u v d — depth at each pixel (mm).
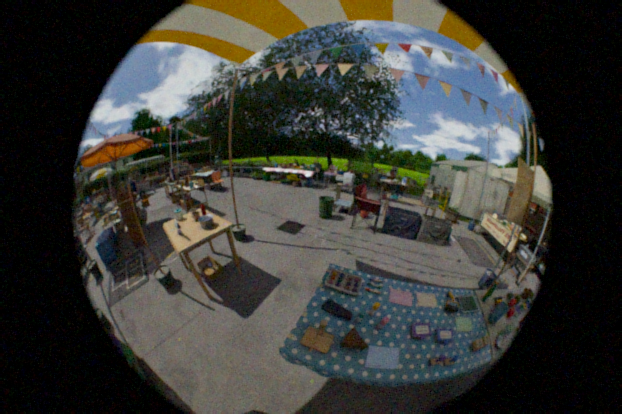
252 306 1125
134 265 886
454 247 1998
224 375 399
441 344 253
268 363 618
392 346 347
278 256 1913
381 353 327
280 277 1553
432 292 571
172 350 350
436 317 407
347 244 2282
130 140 902
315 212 3495
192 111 8730
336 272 780
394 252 2053
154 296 730
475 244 1946
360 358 326
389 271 1659
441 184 6613
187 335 583
